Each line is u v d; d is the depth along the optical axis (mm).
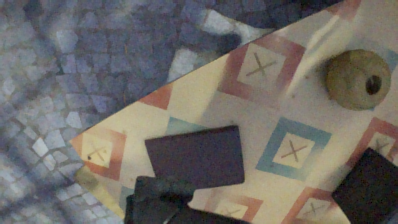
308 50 264
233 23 959
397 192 235
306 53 265
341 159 322
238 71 275
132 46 997
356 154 318
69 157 1235
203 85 282
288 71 274
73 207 1386
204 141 301
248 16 944
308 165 325
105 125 304
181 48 1003
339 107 291
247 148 315
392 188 244
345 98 232
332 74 242
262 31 968
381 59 210
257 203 353
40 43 980
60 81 1057
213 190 343
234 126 303
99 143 315
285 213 362
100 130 307
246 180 336
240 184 338
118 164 328
